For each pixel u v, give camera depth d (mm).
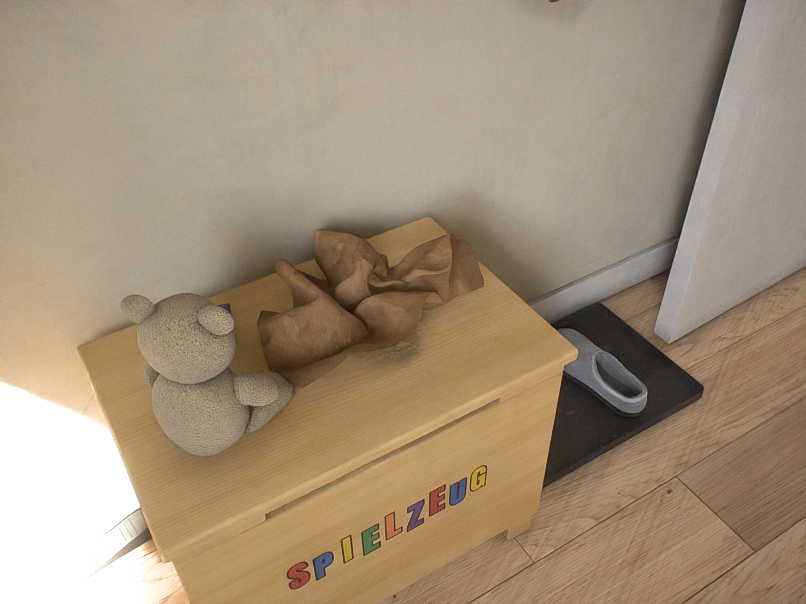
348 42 935
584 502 1212
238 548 792
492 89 1103
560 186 1312
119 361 906
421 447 868
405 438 818
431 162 1122
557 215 1354
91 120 824
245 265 1048
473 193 1207
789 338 1482
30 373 965
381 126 1035
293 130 966
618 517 1191
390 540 954
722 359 1443
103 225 902
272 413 812
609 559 1138
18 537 1095
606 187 1383
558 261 1436
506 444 971
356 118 1006
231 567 805
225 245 1011
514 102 1141
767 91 1154
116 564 1145
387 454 852
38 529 1106
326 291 940
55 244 884
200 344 686
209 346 691
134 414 844
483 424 912
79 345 929
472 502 1013
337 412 841
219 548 774
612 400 1333
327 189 1048
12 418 990
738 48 1103
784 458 1269
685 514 1193
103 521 1168
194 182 933
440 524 1000
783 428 1317
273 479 775
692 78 1334
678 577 1114
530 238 1351
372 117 1019
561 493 1225
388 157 1073
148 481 776
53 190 846
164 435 821
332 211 1075
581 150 1287
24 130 794
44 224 863
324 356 899
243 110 913
